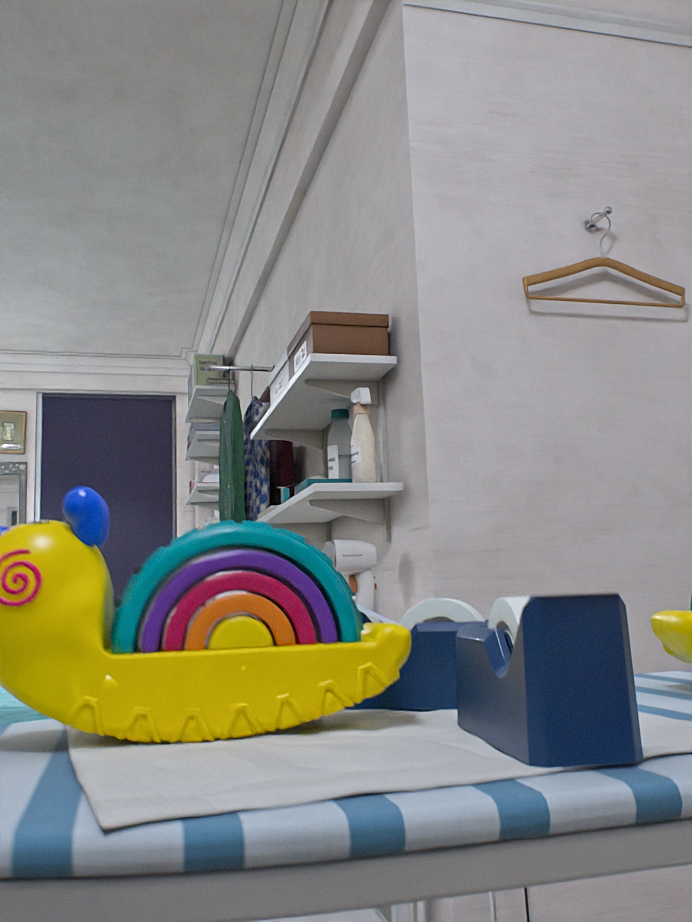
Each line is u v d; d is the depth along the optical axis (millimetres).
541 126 1963
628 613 1814
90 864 252
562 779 300
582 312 1909
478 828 270
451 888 270
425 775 303
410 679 487
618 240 1966
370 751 363
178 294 4914
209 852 253
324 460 2601
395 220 1962
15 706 3253
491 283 1862
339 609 424
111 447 6102
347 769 324
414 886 267
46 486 5948
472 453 1783
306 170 2768
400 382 1922
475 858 274
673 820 295
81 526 423
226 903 256
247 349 4335
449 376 1799
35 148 3297
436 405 1780
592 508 1834
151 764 351
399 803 275
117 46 2715
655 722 403
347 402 2262
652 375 1928
